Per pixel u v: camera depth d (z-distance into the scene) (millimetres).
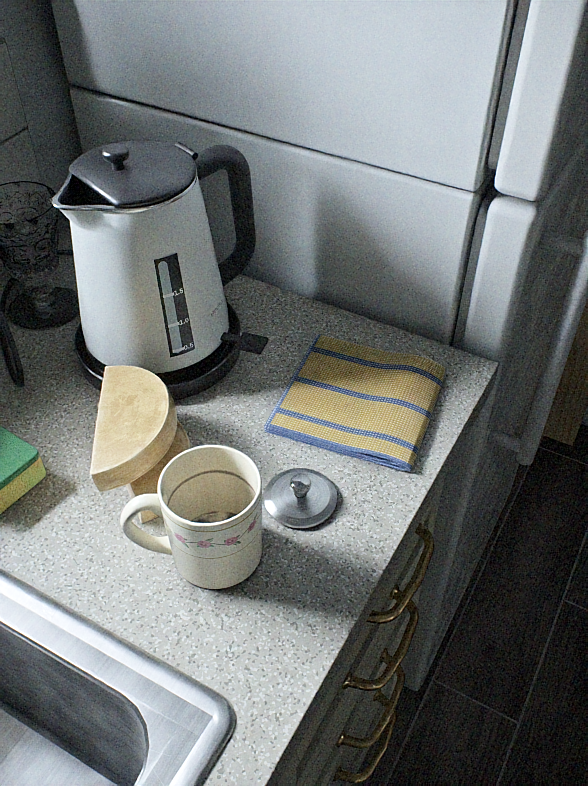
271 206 893
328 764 1001
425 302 869
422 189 781
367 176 803
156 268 719
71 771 712
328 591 651
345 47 727
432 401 797
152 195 682
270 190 879
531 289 869
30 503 716
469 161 737
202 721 572
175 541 617
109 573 663
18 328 893
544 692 1513
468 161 737
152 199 680
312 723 782
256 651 613
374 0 686
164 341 769
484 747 1440
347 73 742
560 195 809
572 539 1764
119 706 599
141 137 927
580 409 1893
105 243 703
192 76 834
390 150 771
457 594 1465
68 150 1018
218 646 616
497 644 1584
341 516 705
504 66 681
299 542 686
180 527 593
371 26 702
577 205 974
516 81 672
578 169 862
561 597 1660
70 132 1010
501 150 719
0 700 755
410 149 760
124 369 757
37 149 971
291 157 836
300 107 792
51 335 885
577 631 1604
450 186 771
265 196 888
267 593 650
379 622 754
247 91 811
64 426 785
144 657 606
